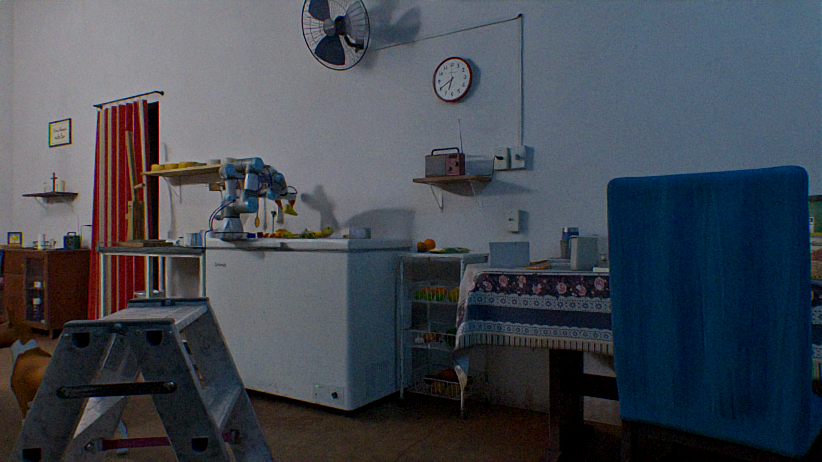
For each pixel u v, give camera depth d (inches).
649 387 62.57
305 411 116.57
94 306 205.54
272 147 159.63
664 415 61.57
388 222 137.52
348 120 144.49
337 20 135.65
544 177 116.01
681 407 60.25
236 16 168.15
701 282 58.07
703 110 100.07
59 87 226.32
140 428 106.53
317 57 150.38
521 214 118.73
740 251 54.76
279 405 120.67
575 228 107.51
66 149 223.12
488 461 90.86
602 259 88.96
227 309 128.89
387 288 119.86
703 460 91.13
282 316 119.24
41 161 234.41
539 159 116.61
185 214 181.33
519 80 118.65
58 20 226.92
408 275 126.84
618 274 63.37
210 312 59.85
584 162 111.54
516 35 119.46
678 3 102.34
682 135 101.92
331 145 147.60
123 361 58.28
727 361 56.27
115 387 43.71
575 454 93.68
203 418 45.02
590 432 102.27
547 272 79.57
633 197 62.01
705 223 57.25
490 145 122.68
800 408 52.87
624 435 64.83
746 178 54.20
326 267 112.54
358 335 111.36
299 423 109.20
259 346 123.07
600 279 75.62
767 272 53.90
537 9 116.94
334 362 111.32
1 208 244.94
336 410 117.20
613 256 63.62
